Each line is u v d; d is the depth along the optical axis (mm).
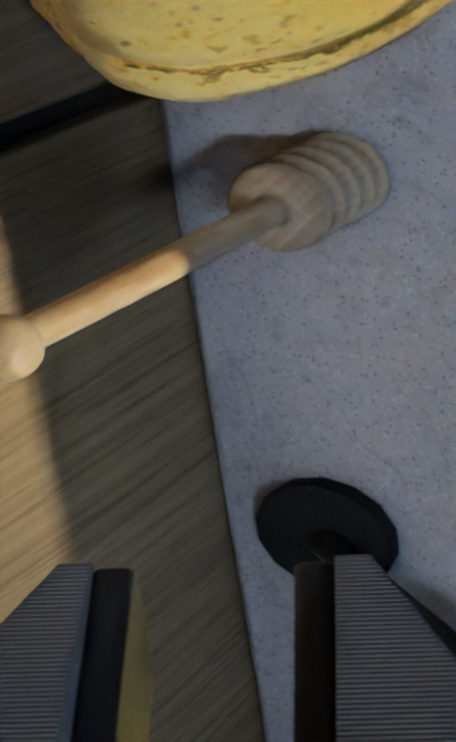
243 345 390
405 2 273
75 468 368
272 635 429
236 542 420
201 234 317
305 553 404
